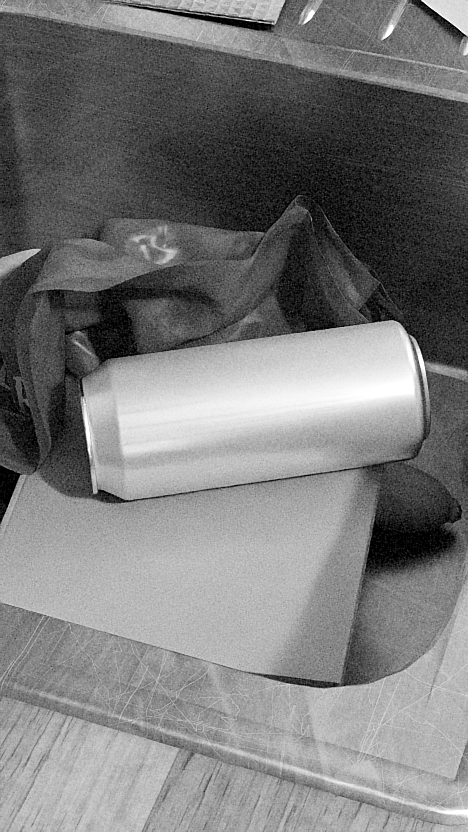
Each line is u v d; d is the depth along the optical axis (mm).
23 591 795
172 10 969
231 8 968
